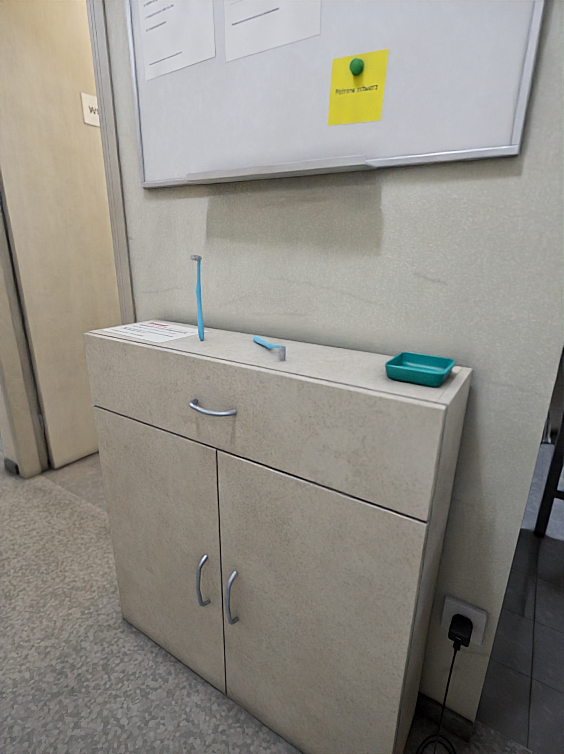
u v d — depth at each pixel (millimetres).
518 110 577
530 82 564
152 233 1053
